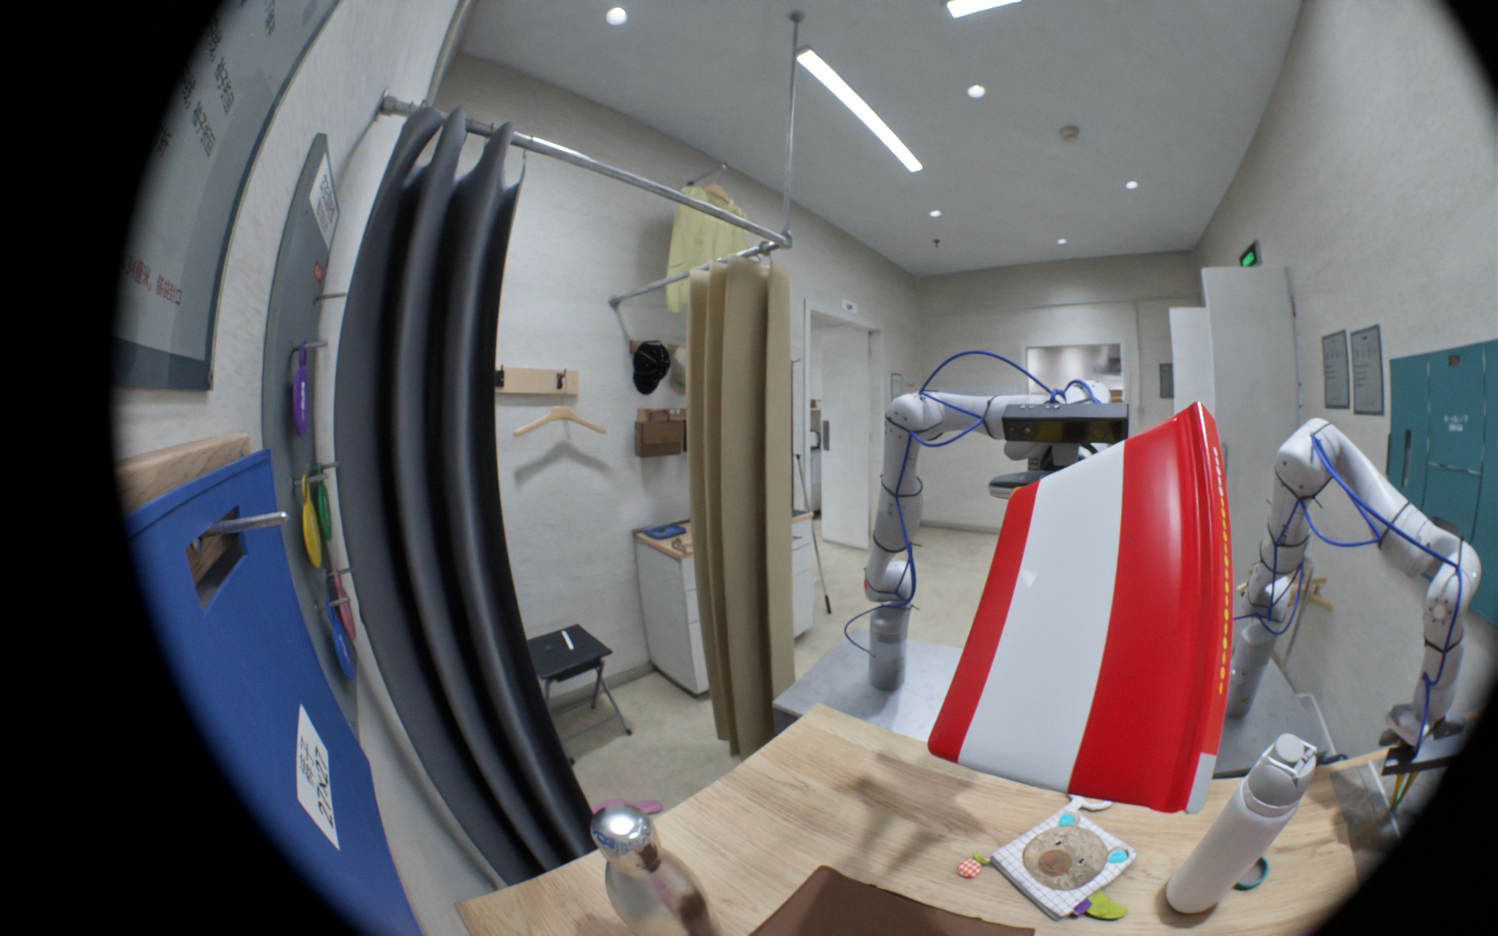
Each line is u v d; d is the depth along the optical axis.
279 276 0.135
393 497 0.443
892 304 4.175
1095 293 3.672
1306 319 1.190
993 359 4.273
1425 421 0.372
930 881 0.263
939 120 1.892
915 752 0.519
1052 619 0.187
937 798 0.411
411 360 0.376
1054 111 1.675
